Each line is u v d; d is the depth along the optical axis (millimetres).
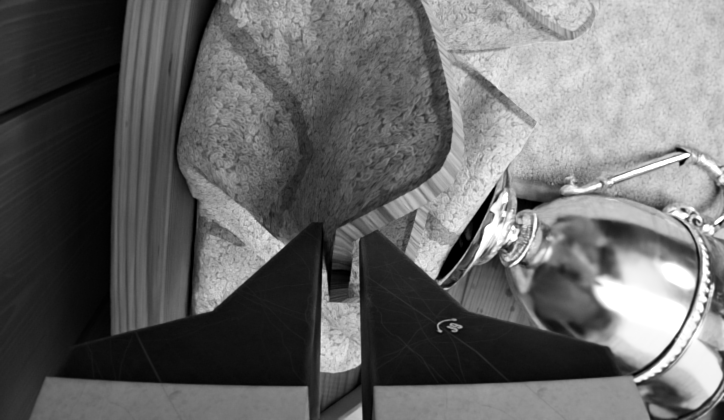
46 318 274
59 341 296
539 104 268
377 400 76
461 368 84
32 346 258
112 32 305
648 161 272
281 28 176
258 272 109
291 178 179
